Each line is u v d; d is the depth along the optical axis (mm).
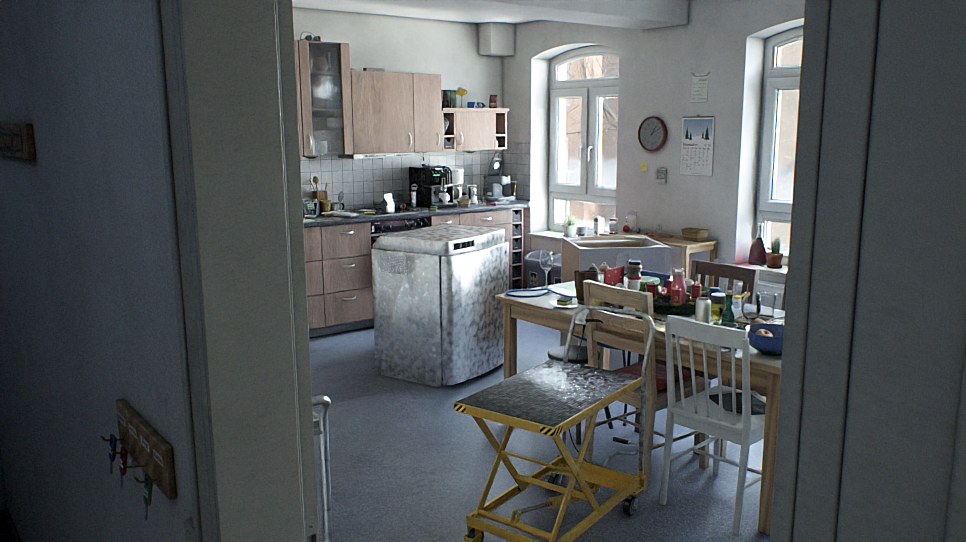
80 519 2049
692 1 6025
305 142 6298
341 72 6407
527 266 7424
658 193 6502
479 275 5206
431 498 3663
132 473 1530
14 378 2751
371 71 6572
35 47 1770
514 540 3064
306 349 1147
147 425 1373
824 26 343
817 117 350
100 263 1528
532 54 7478
